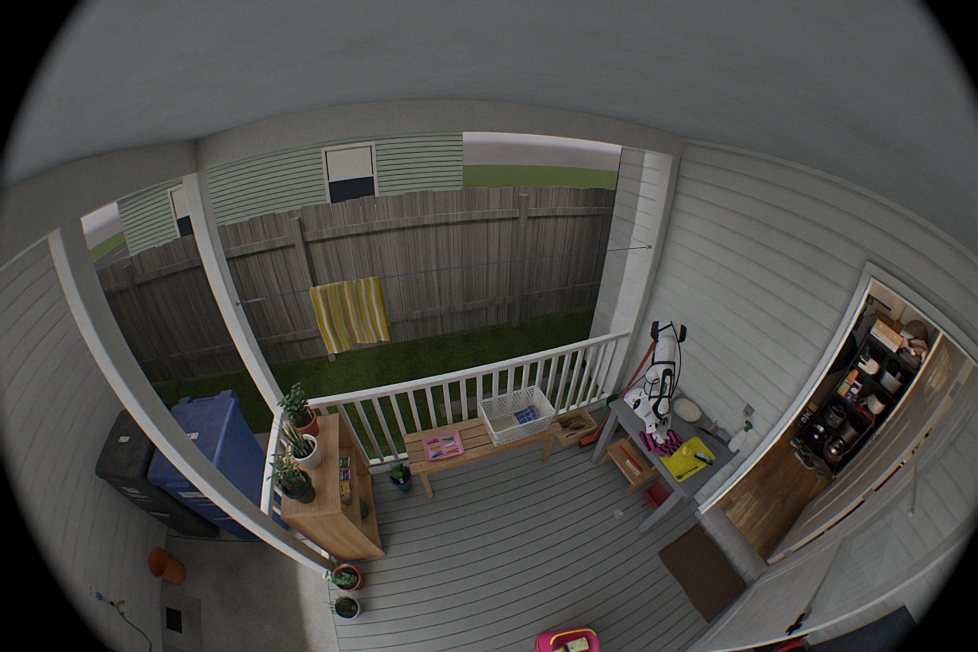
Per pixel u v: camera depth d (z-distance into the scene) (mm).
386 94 847
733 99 458
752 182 1248
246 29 177
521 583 1445
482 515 1881
